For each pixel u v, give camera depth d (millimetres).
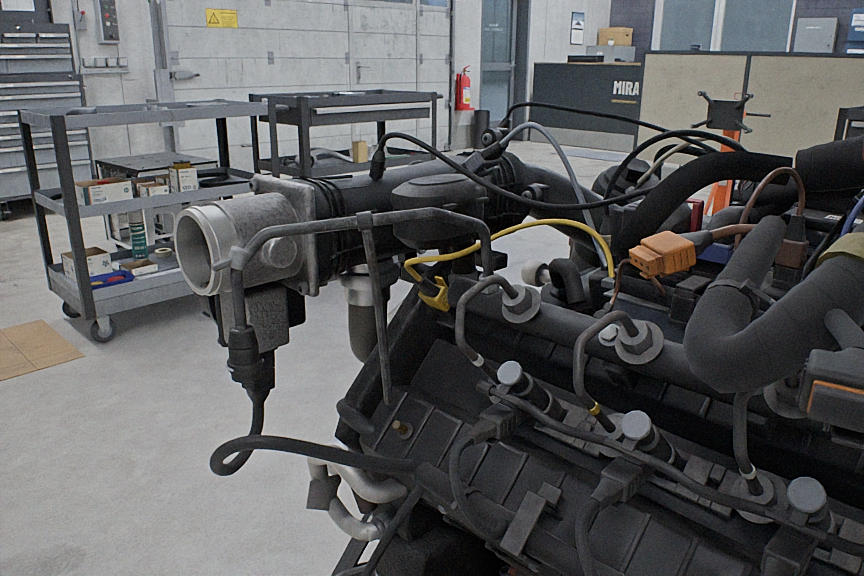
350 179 549
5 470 1726
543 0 8686
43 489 1654
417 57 7280
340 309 2905
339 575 636
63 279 2535
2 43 4193
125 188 2585
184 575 1385
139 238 2858
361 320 594
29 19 4598
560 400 475
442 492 435
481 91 8242
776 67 5574
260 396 540
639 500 402
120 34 5095
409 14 7060
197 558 1435
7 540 1468
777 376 253
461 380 543
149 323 2729
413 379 569
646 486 423
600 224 683
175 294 2648
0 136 4253
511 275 3387
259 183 519
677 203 426
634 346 380
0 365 2320
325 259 507
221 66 5703
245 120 5992
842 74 5227
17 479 1690
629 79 7858
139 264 2807
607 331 407
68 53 4493
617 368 419
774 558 297
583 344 362
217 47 5635
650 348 385
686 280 466
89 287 2393
